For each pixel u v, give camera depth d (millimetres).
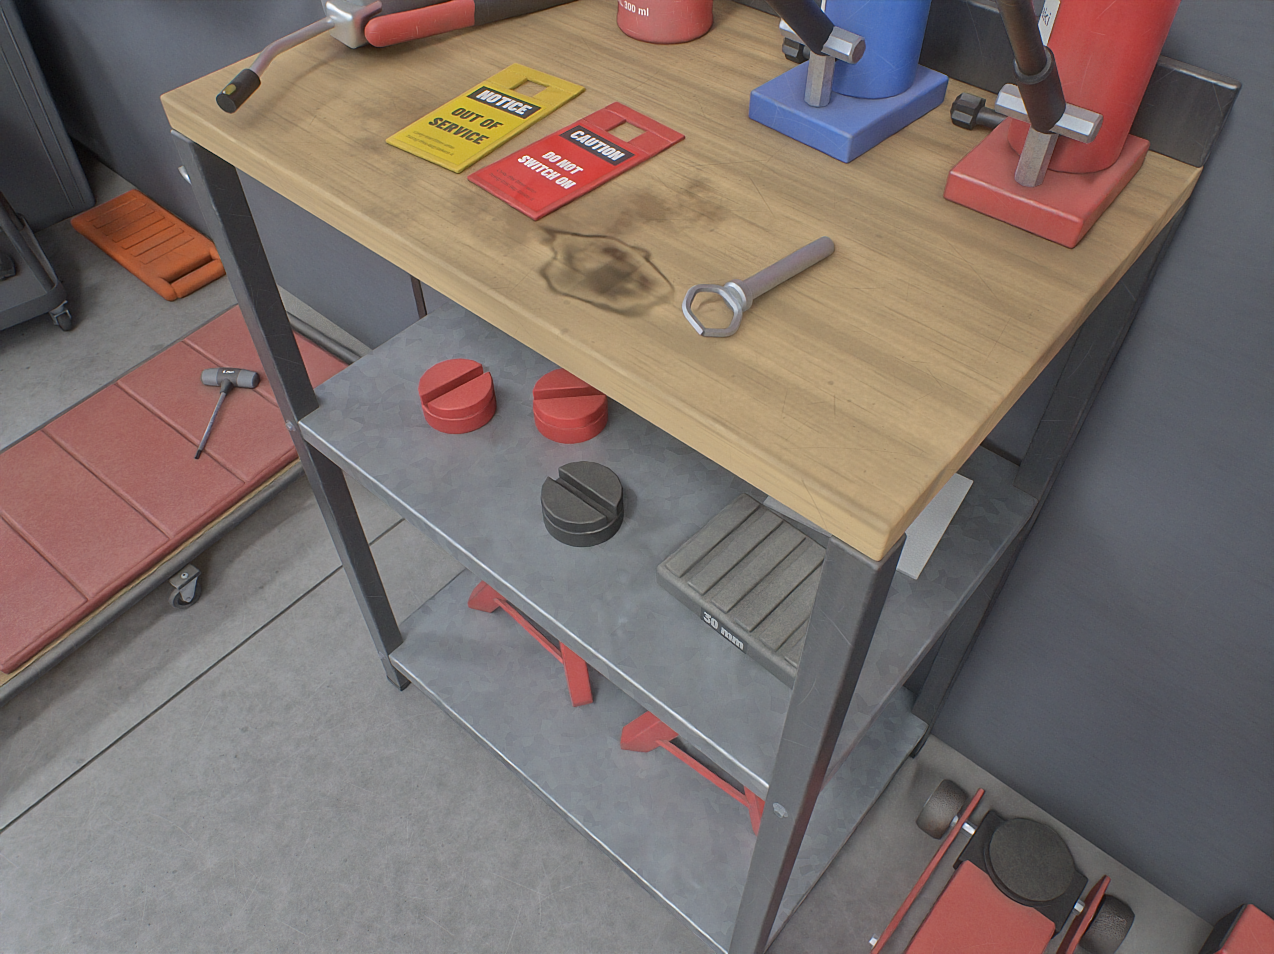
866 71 657
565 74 743
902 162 659
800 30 603
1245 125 646
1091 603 1000
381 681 1408
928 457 482
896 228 609
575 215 620
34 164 2058
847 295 565
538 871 1229
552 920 1189
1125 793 1141
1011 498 903
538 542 873
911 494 466
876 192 635
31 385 1821
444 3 762
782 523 853
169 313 1957
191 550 1448
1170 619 941
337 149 674
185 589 1458
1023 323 548
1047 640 1078
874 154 666
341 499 1085
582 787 1198
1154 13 533
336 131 690
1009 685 1169
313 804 1287
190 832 1262
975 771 1312
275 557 1554
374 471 930
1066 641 1058
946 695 1208
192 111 712
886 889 1211
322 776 1313
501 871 1229
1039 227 597
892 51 646
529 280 576
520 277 578
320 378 1665
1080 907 1152
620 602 831
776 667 767
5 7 1852
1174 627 943
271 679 1410
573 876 1224
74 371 1846
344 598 1502
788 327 547
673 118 698
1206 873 1126
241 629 1466
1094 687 1070
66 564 1410
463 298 595
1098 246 596
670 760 1221
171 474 1523
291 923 1187
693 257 590
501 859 1239
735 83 732
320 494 1070
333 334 1909
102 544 1433
